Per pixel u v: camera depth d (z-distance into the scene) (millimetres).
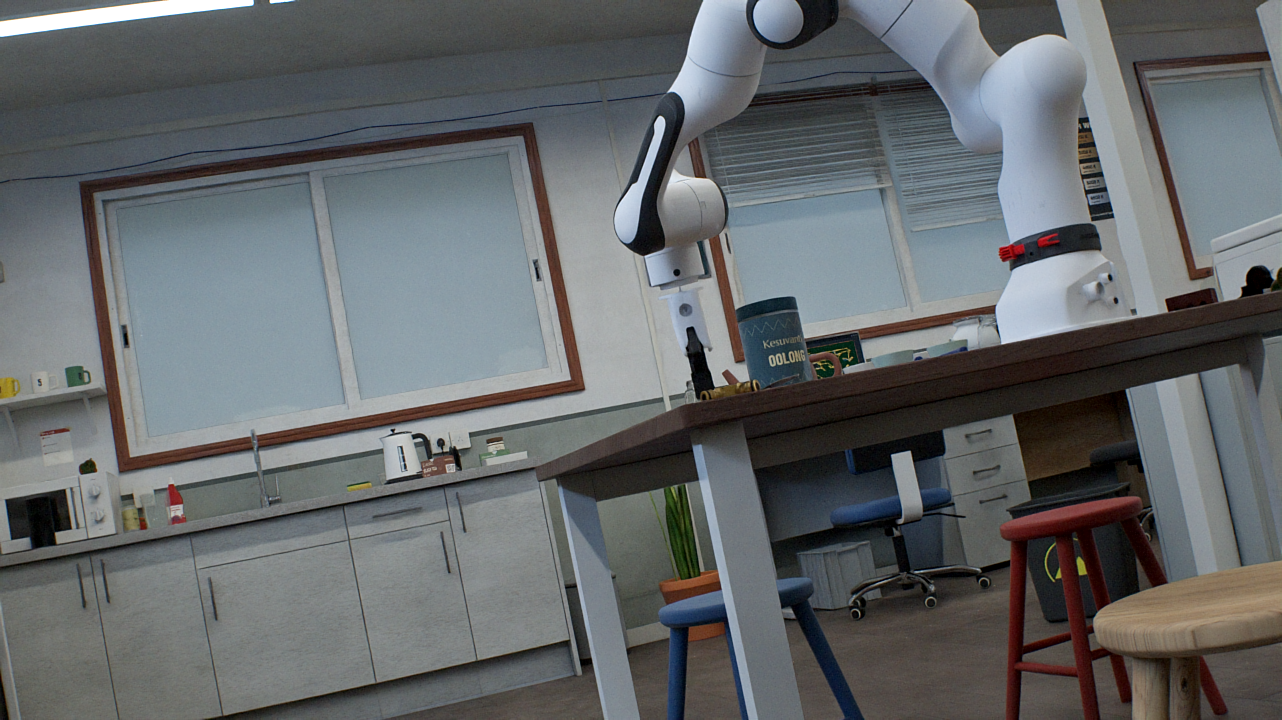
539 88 6097
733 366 6128
